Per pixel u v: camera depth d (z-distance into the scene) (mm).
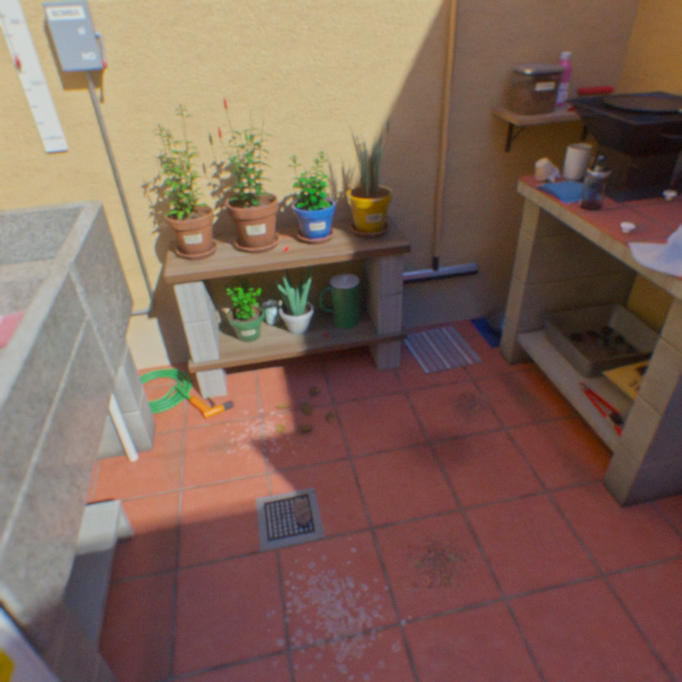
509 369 2221
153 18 1613
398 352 2215
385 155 2011
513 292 2097
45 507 869
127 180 1866
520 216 2293
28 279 1124
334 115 1888
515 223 2308
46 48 1600
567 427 1927
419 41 1807
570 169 1792
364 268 2210
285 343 2117
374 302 2120
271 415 2043
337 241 1952
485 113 1999
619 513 1615
